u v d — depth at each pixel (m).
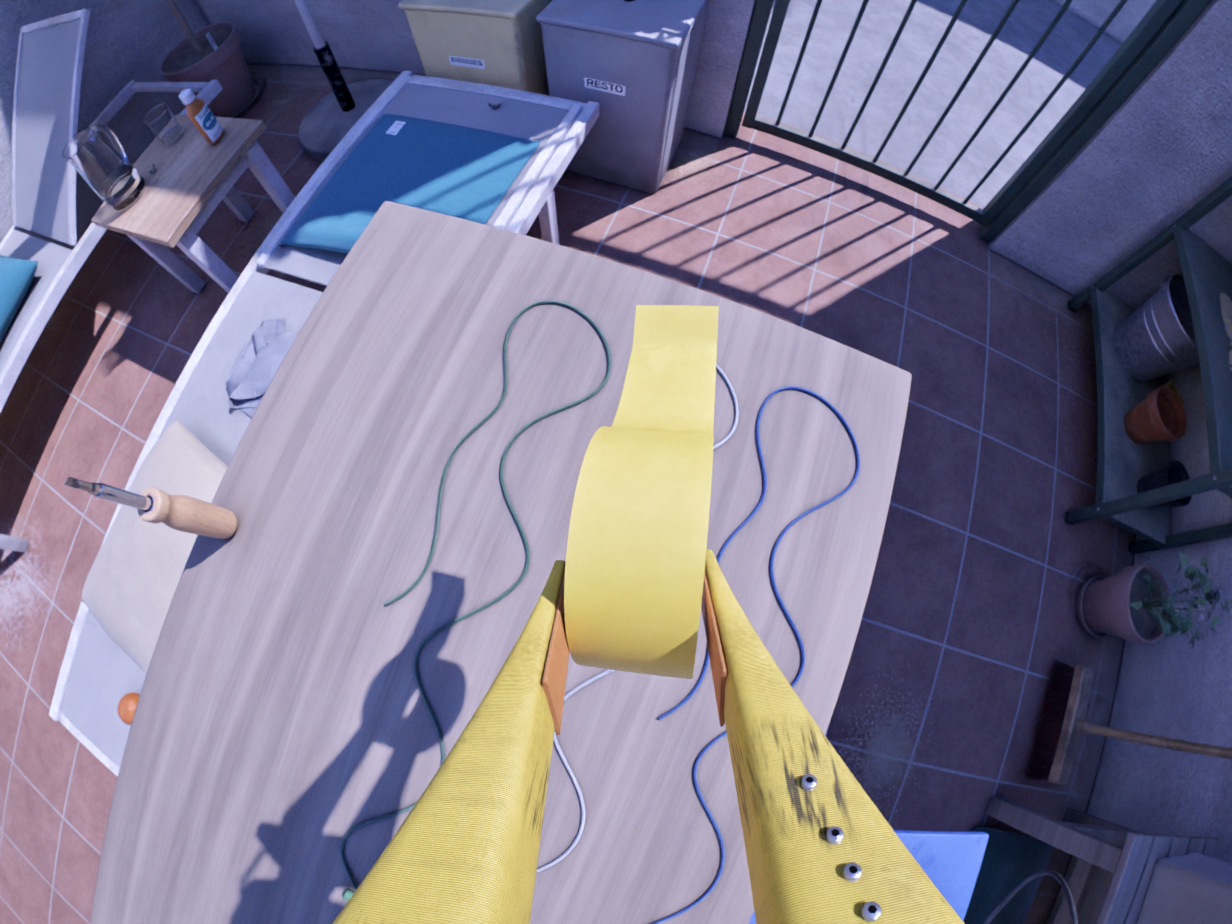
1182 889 0.452
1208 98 0.639
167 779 0.338
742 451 0.436
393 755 0.360
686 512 0.124
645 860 0.342
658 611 0.122
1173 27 0.579
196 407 0.896
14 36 0.791
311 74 1.641
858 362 0.463
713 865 0.341
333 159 1.066
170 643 0.375
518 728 0.092
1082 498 1.204
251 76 1.661
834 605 0.401
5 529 1.102
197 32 1.352
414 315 0.468
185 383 0.909
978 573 1.145
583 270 0.484
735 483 0.428
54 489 1.148
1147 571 0.971
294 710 0.366
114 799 0.325
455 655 0.385
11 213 1.083
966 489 1.206
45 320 0.996
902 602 1.125
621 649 0.129
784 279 1.364
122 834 0.316
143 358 1.274
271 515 0.412
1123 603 0.939
